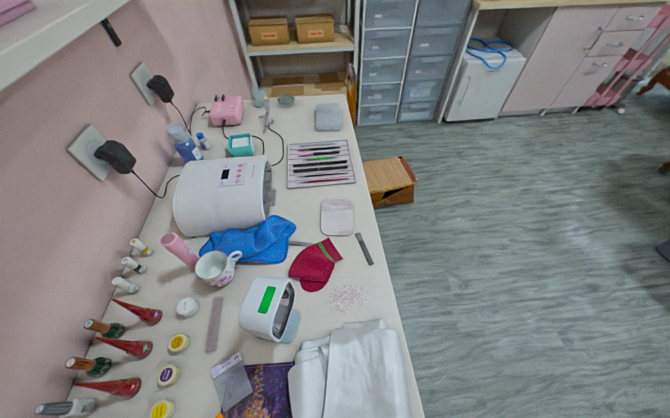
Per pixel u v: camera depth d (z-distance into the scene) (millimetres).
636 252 1428
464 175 1813
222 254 532
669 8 1855
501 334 1171
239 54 1676
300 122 914
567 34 1725
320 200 687
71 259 456
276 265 570
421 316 1222
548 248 1447
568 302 1259
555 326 1191
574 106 2210
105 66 574
